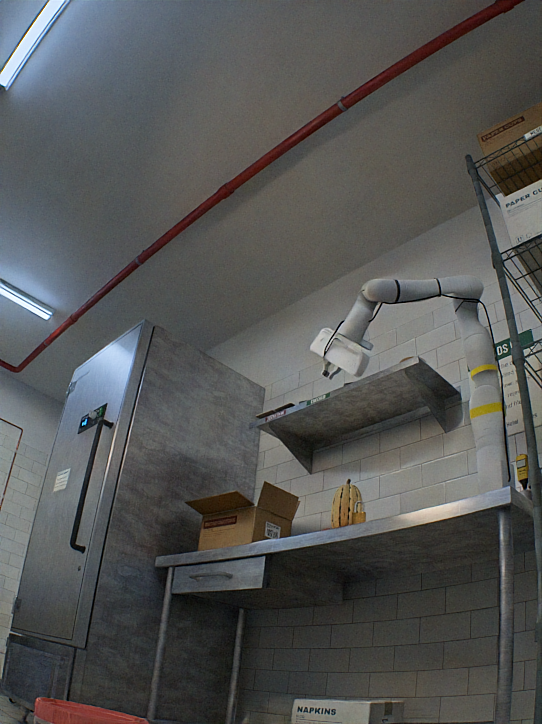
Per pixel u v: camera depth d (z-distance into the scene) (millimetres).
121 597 2004
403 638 1729
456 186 2360
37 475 4209
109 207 2713
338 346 1684
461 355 2141
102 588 1964
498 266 1477
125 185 2582
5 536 3819
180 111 2200
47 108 2200
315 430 2415
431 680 1559
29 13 1774
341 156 2321
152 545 2197
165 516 2296
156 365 2554
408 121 2112
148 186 2579
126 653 1915
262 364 3169
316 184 2474
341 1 1692
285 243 2821
